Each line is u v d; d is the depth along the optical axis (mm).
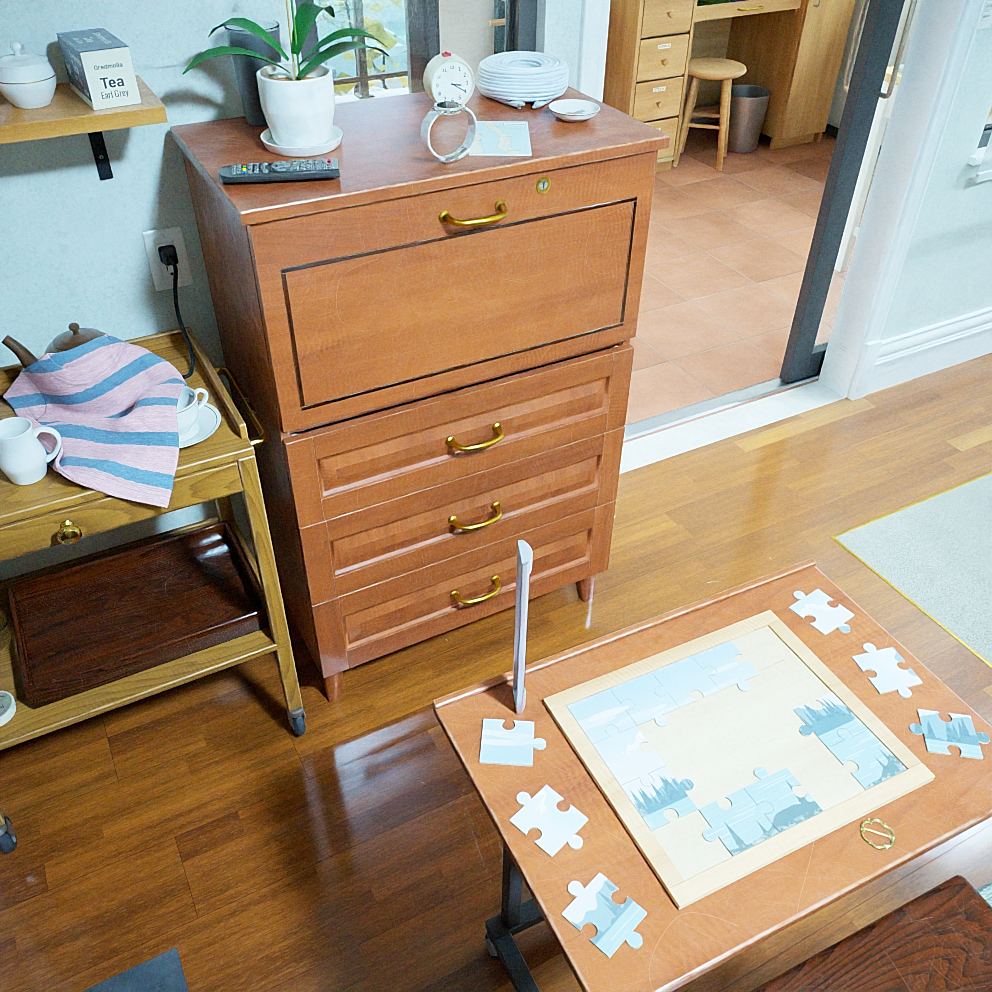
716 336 3348
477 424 1750
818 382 3106
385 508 1755
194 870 1740
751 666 1221
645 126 1602
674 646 1256
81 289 1682
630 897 981
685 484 2671
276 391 1498
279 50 1427
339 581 1806
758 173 4646
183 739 1968
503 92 1671
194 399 1516
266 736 1976
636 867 1008
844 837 1039
